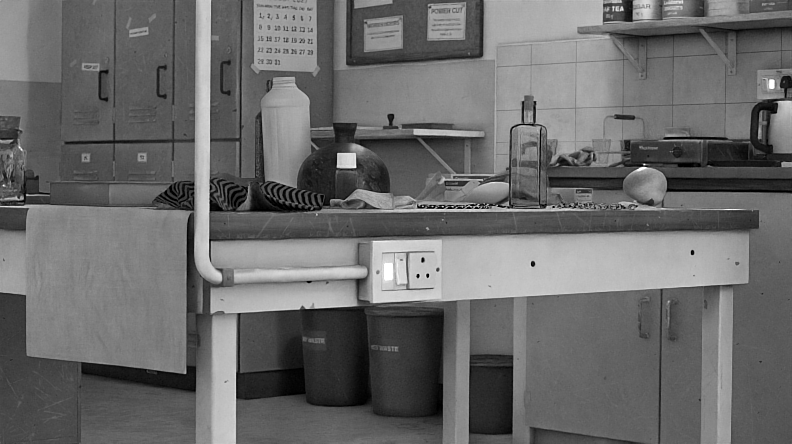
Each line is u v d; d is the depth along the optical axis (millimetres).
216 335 2235
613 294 4802
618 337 4790
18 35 7355
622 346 4779
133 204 2703
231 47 6217
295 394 6423
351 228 2352
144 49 6619
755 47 5094
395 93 6255
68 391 4522
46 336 2461
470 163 5976
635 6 5224
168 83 6505
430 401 5870
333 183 2858
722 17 4907
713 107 5209
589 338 4867
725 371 2998
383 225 2393
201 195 2164
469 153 5975
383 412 5858
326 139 6295
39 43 7427
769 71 5014
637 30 5197
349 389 6101
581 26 5300
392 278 2377
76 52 6973
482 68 5932
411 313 5793
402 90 6228
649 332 4709
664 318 4671
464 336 3475
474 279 2536
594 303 4853
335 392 6090
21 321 4420
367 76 6366
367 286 2364
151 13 6584
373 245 2351
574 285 2690
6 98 7322
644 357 4722
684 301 4620
